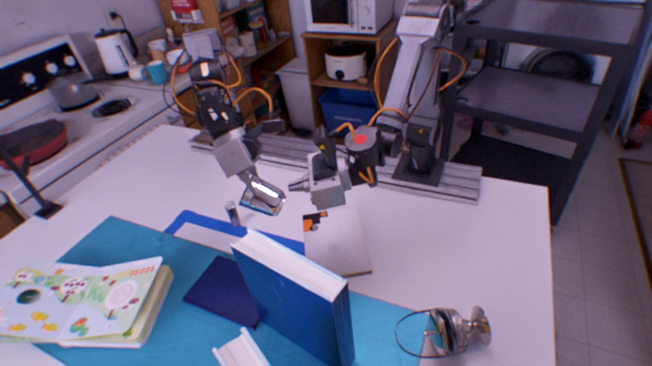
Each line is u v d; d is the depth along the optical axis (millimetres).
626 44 1228
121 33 1830
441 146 1969
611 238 1866
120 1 1971
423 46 707
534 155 2172
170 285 816
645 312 1535
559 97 1751
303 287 504
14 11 1539
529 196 938
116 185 1152
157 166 1216
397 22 2364
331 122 2733
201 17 2094
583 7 1625
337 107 2608
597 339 1469
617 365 1381
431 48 736
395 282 772
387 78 2446
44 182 1226
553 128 1540
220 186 1096
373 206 964
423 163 951
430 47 721
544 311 687
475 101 1791
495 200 938
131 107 1554
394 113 714
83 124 1473
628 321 1513
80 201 1102
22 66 1555
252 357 434
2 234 1169
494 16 1617
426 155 937
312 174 687
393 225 903
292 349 676
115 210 1052
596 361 1402
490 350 640
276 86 2830
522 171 2064
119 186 1146
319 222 914
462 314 699
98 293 769
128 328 667
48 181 1238
